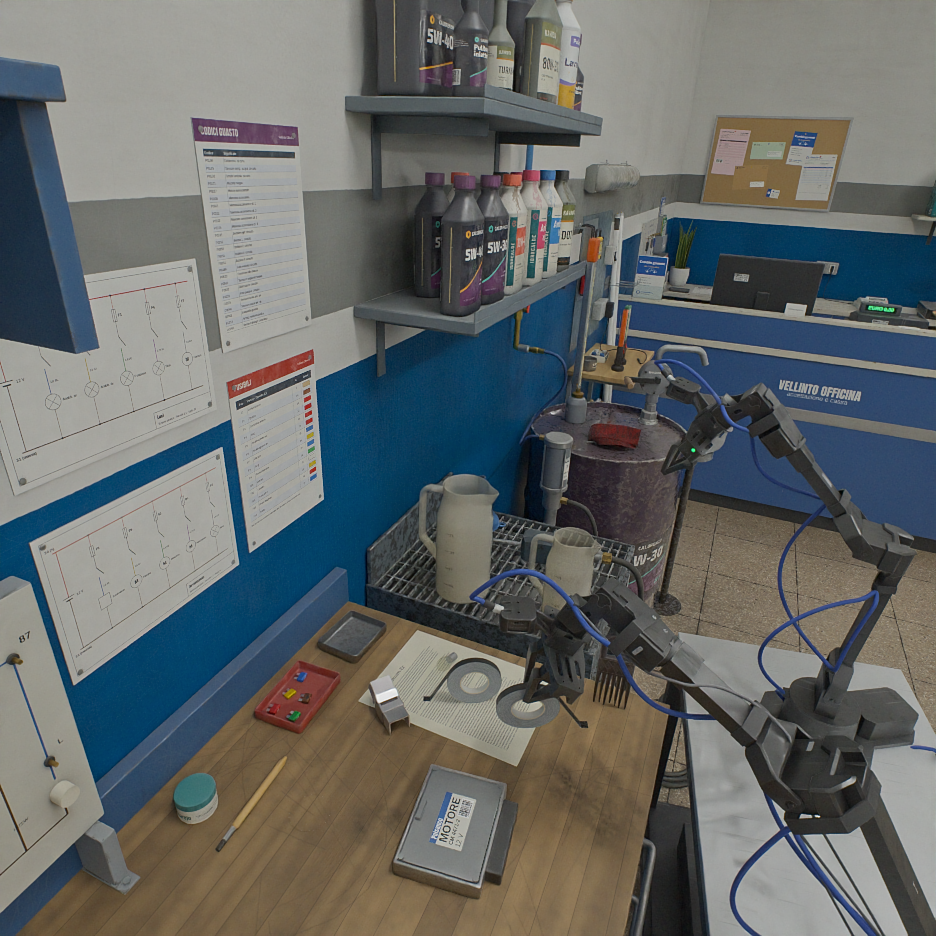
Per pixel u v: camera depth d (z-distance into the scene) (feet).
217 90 2.688
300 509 3.872
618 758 3.395
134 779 2.942
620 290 11.957
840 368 10.371
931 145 14.081
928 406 10.093
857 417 10.554
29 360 2.198
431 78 3.394
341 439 4.144
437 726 3.532
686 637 4.885
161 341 2.685
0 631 2.100
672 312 11.028
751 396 3.431
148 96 2.407
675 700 5.073
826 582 10.082
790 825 2.400
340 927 2.602
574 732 3.537
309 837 2.936
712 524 11.567
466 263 3.650
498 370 6.648
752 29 14.513
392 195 4.096
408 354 4.747
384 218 4.067
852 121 14.407
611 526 7.286
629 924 5.435
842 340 10.184
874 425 10.492
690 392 3.632
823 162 14.917
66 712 2.401
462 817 2.963
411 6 3.216
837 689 3.753
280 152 3.092
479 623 4.553
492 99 3.270
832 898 2.515
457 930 2.610
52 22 2.049
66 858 2.676
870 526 3.556
